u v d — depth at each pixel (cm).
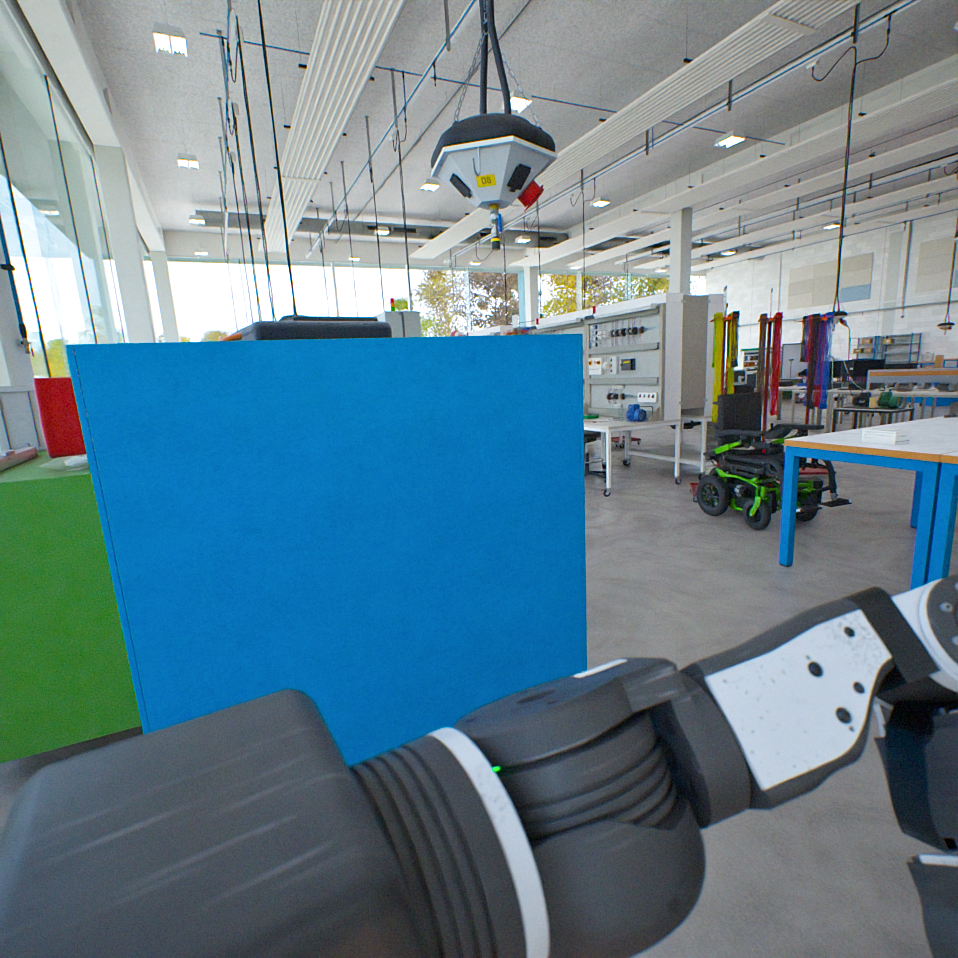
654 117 1017.9
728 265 2799.9
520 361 124.4
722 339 492.4
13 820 17.2
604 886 20.6
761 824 162.4
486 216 1611.5
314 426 107.1
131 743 20.2
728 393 518.6
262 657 110.0
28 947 12.9
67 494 183.4
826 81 1079.1
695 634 277.2
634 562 382.2
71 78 794.8
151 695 102.2
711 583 339.4
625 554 399.2
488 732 23.4
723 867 149.3
